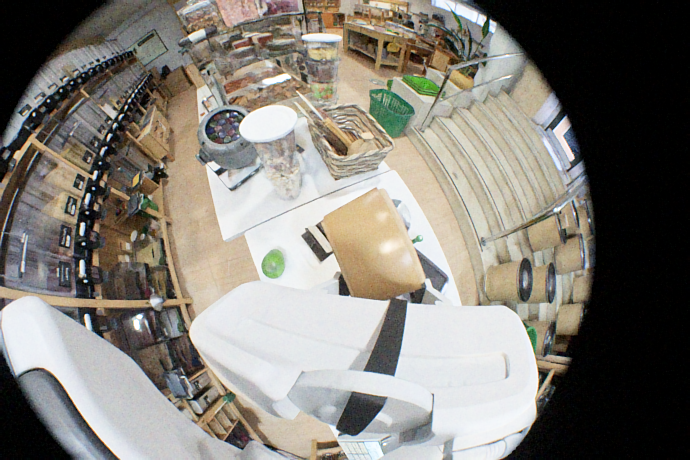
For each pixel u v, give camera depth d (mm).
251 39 443
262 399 52
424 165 1351
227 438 822
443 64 1430
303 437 931
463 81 599
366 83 1783
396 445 192
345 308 89
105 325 441
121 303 669
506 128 539
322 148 487
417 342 55
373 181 519
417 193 1302
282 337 79
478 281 972
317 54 294
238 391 67
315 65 342
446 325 57
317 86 417
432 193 1277
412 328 64
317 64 343
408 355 52
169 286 1271
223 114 359
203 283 1408
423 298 102
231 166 478
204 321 79
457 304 380
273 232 529
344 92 1756
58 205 351
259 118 296
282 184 453
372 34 1230
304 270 489
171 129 2035
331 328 77
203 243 1496
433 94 921
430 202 1263
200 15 240
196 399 801
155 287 1225
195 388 870
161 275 1265
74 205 464
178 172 1798
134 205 994
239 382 55
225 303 100
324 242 451
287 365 58
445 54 1128
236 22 190
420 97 953
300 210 532
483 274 903
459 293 1034
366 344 63
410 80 939
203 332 70
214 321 84
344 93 1749
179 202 1669
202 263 1452
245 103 625
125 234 1296
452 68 434
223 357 56
